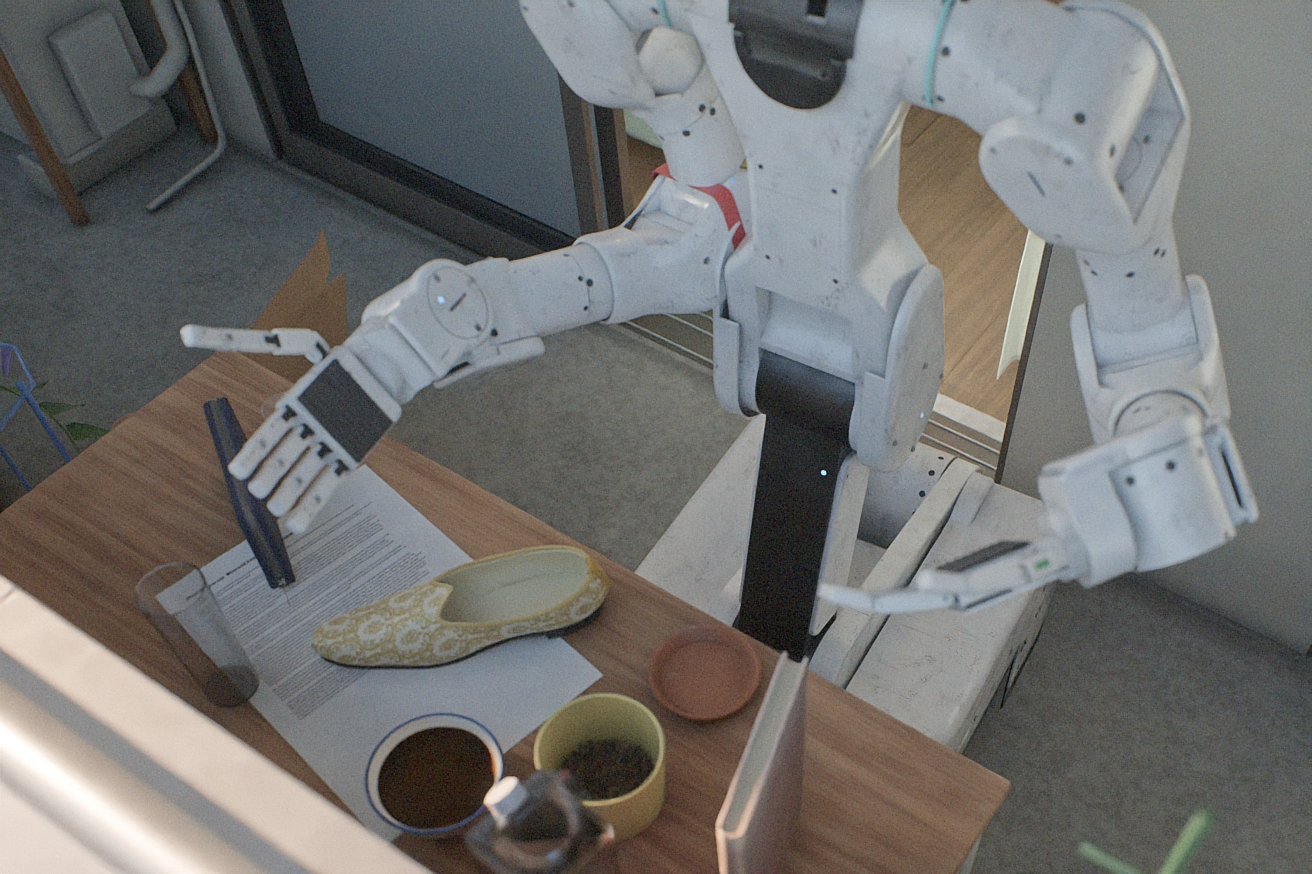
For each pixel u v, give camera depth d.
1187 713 2.115
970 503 1.849
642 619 1.280
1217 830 1.994
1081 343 1.189
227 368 1.481
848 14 0.976
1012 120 0.969
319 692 1.229
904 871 1.126
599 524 2.342
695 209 1.302
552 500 2.375
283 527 1.345
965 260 2.767
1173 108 1.037
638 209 1.337
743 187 1.276
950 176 2.934
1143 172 1.034
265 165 2.950
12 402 2.515
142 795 0.663
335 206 2.866
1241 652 2.185
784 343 1.345
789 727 0.960
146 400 2.519
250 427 1.428
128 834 0.645
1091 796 2.027
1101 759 2.065
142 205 2.865
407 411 2.504
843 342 1.322
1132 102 0.979
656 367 2.576
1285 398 1.843
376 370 1.105
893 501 1.932
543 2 1.093
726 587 1.693
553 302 1.232
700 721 1.201
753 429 1.956
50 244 2.788
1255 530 2.050
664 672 1.234
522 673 1.242
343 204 2.870
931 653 1.722
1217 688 2.143
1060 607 2.238
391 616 1.226
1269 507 2.001
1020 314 2.384
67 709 0.803
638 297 1.283
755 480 1.509
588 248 1.261
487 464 2.425
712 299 1.315
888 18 0.969
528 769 1.182
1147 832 1.992
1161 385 1.082
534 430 2.476
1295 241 1.666
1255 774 2.050
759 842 0.961
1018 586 0.835
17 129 2.793
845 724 1.211
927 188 2.909
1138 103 0.986
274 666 1.246
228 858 0.643
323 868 0.742
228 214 2.848
